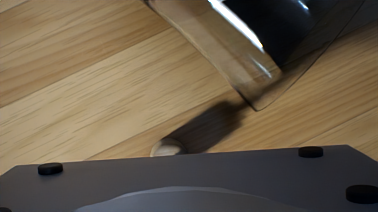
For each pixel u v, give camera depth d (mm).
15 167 129
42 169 118
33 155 261
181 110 266
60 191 102
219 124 268
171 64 264
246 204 51
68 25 259
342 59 272
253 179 102
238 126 269
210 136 268
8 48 257
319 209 81
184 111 266
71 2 258
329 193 89
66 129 262
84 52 260
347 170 104
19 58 258
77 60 260
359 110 274
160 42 263
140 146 266
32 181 112
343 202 83
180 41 264
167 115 266
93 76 261
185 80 265
